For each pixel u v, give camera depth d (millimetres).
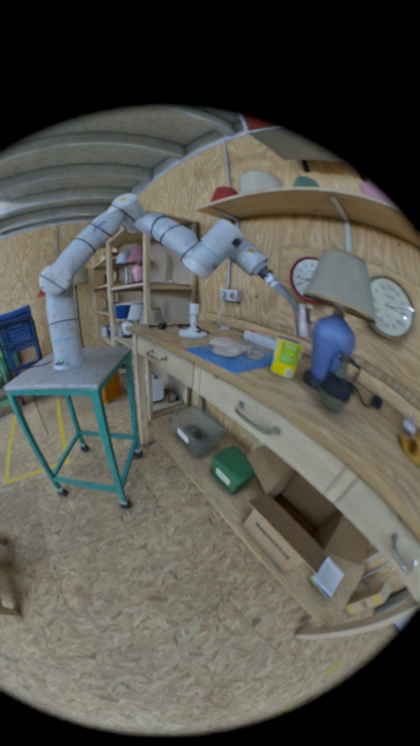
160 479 1258
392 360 349
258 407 460
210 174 517
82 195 1018
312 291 302
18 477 1181
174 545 899
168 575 764
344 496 277
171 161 581
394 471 181
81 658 334
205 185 617
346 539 377
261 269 452
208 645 442
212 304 1150
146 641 471
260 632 451
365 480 209
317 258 427
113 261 1727
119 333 2323
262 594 626
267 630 450
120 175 742
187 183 694
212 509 1072
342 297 237
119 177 771
